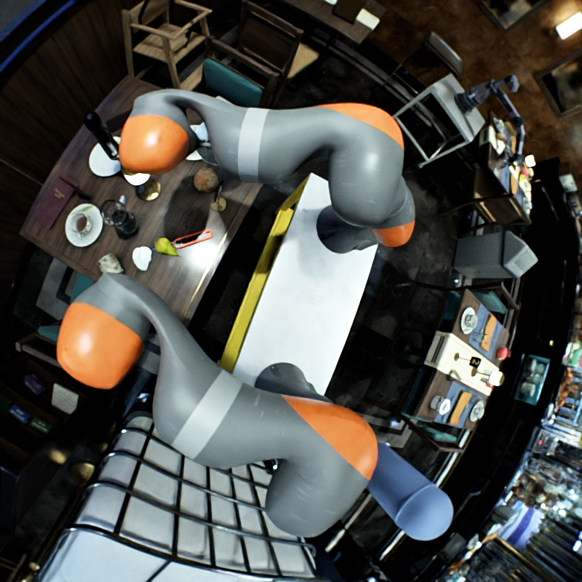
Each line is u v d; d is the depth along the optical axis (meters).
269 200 1.750
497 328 1.495
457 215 2.353
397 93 2.124
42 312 1.284
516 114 1.102
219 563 0.598
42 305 1.284
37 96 0.680
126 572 0.445
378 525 2.219
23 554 0.974
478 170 1.845
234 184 0.947
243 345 0.996
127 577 0.444
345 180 0.364
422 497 1.286
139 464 0.829
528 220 1.508
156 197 0.855
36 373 1.189
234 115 0.327
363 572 1.176
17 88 0.553
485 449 2.269
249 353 1.003
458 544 1.713
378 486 1.620
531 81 1.283
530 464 1.761
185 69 1.514
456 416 1.374
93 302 0.262
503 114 1.823
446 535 1.920
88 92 0.989
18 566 0.856
